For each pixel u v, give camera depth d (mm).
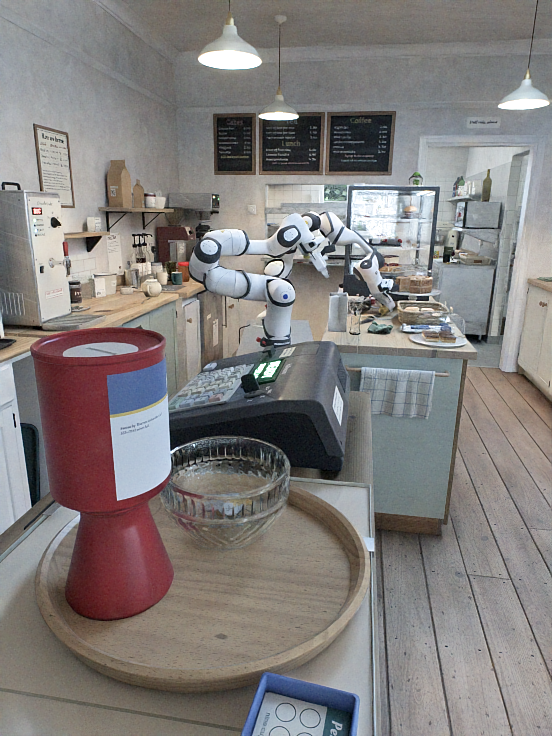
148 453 375
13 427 2054
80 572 401
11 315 2363
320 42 4273
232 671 337
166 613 405
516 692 1612
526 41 4132
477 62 4297
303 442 644
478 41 4177
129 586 399
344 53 4411
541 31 3947
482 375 4829
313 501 543
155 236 4489
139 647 373
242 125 4722
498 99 4347
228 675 335
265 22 3844
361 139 4594
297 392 652
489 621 1893
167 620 399
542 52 4194
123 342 406
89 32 3260
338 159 4670
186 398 718
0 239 2267
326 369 751
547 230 4564
